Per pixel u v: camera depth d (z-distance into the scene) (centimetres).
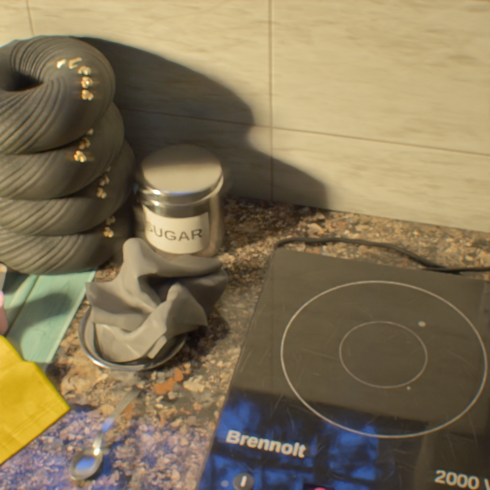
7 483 97.2
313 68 111.8
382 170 118.7
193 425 101.4
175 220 114.2
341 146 118.0
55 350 109.9
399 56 107.6
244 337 110.1
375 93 111.7
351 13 105.7
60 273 117.5
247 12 109.3
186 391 104.8
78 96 105.1
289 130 118.7
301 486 88.1
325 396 95.5
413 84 109.4
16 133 103.6
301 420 93.6
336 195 123.4
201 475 89.6
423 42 105.6
